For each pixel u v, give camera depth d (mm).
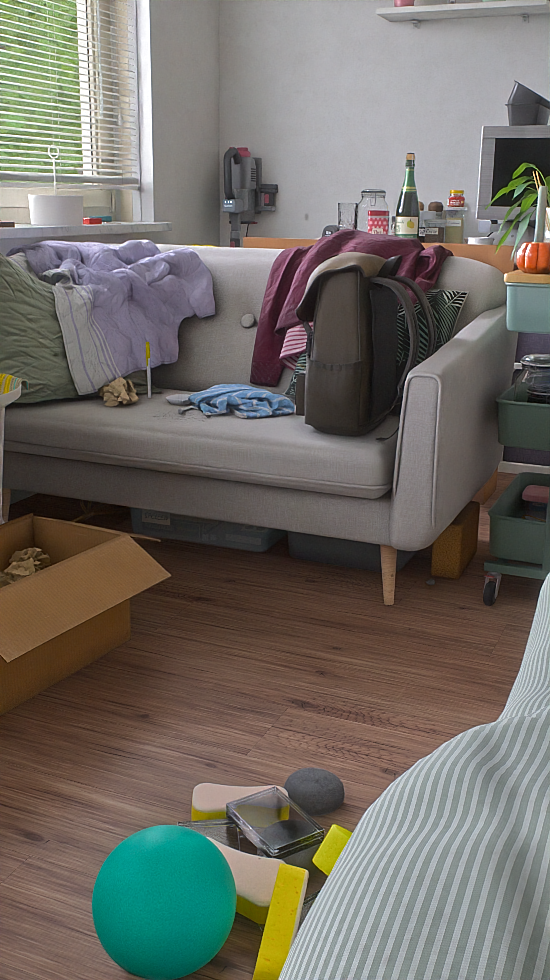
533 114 3290
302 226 4085
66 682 2009
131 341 2641
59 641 1987
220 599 2434
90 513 3025
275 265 2807
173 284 2777
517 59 3607
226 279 2849
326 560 2672
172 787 1658
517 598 2468
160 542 2827
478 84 3681
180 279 2841
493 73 3651
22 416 2500
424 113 3782
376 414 2298
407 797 372
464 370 2161
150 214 3737
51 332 2500
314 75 3908
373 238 2703
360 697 1966
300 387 2297
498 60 3633
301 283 2646
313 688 1999
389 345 2312
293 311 2636
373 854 345
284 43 3923
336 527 2332
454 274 2628
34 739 1797
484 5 3440
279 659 2123
